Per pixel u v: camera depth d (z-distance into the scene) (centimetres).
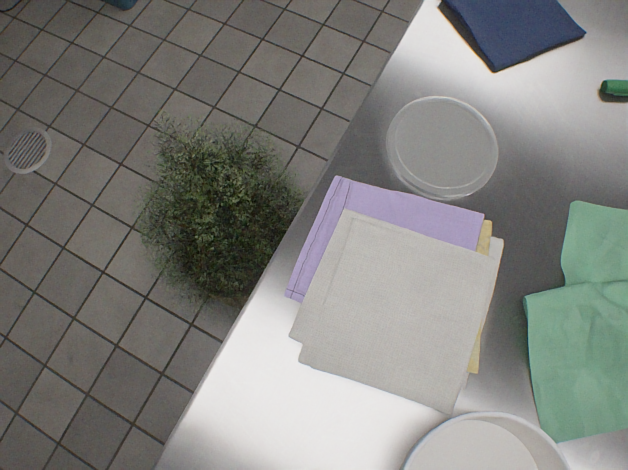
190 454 41.2
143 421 123.8
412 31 55.4
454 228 45.9
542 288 45.7
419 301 43.7
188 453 41.2
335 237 46.3
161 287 135.3
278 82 156.6
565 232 47.5
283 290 45.8
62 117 153.3
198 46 161.6
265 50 160.8
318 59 159.5
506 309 45.1
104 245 139.3
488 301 44.6
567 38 54.5
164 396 125.9
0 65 160.9
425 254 45.0
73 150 149.4
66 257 138.2
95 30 164.8
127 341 130.5
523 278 46.0
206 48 161.3
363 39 162.1
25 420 123.4
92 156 148.6
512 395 42.6
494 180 49.3
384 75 53.4
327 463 40.9
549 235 47.4
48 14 167.9
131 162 147.8
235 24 164.5
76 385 126.6
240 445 41.4
